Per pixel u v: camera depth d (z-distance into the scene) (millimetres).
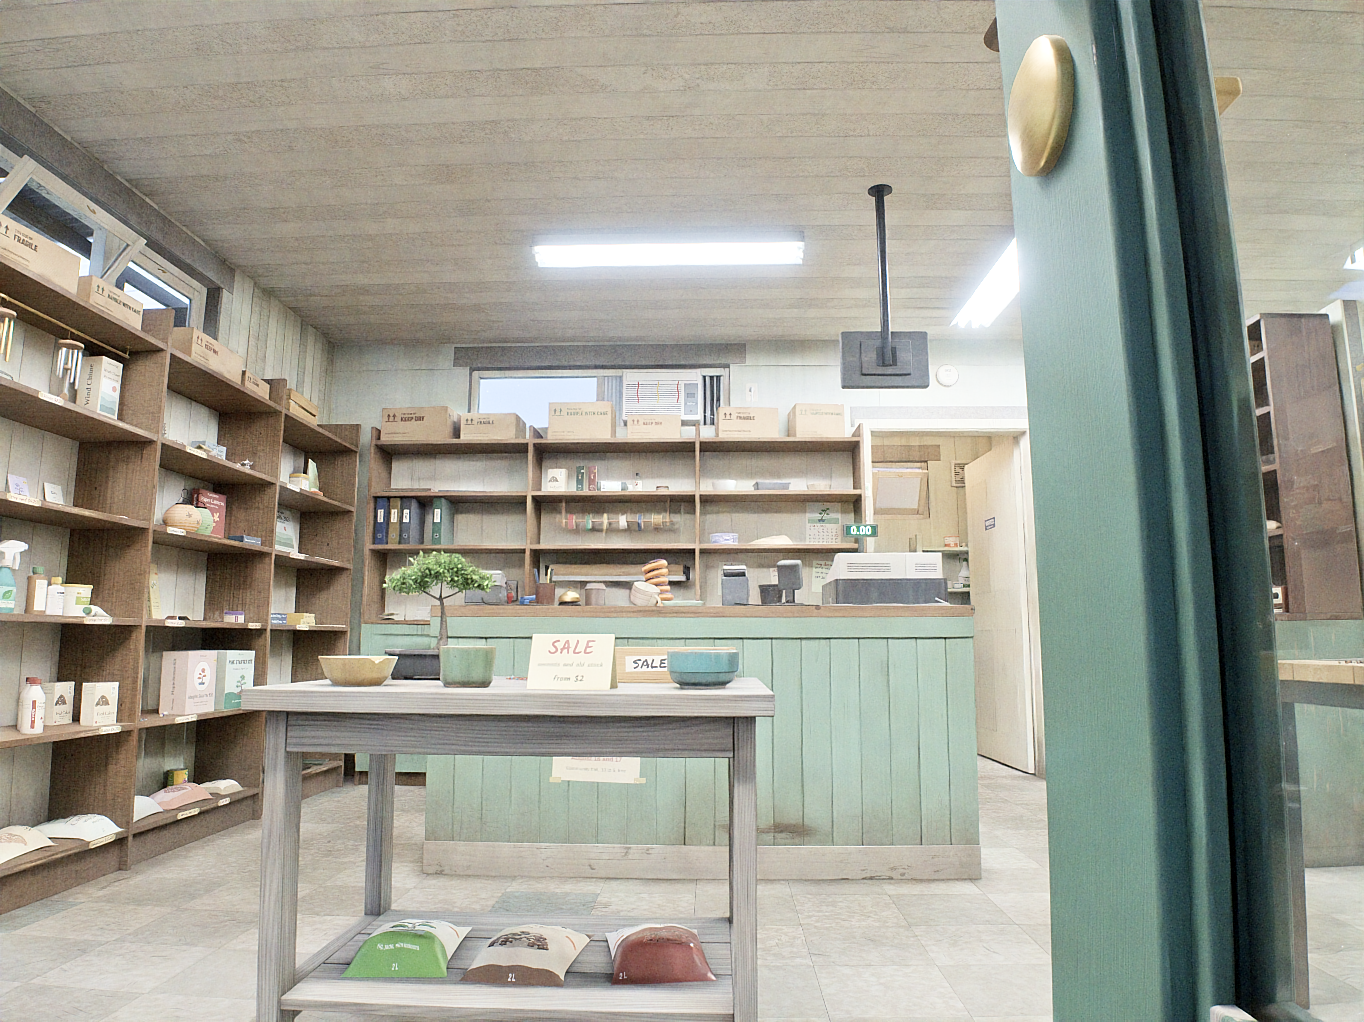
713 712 1413
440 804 2961
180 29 2482
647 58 2672
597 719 1446
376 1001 1404
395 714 1458
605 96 2867
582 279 4375
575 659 1526
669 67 2716
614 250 3858
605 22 2506
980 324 4979
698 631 3008
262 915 1416
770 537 4872
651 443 4921
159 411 3063
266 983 1399
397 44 2594
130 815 2859
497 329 5087
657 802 2940
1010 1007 1835
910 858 2875
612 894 2712
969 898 2642
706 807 2932
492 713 1424
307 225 3759
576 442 4896
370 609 4861
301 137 3078
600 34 2559
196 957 2083
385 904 1889
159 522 3535
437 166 3296
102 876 2746
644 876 2895
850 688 2974
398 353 5344
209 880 2763
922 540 6568
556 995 1447
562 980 1504
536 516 4998
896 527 6589
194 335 3287
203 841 3289
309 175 3342
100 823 2760
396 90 2817
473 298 4615
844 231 3843
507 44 2599
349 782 4740
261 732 3765
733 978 1428
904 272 4274
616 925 1817
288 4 2399
